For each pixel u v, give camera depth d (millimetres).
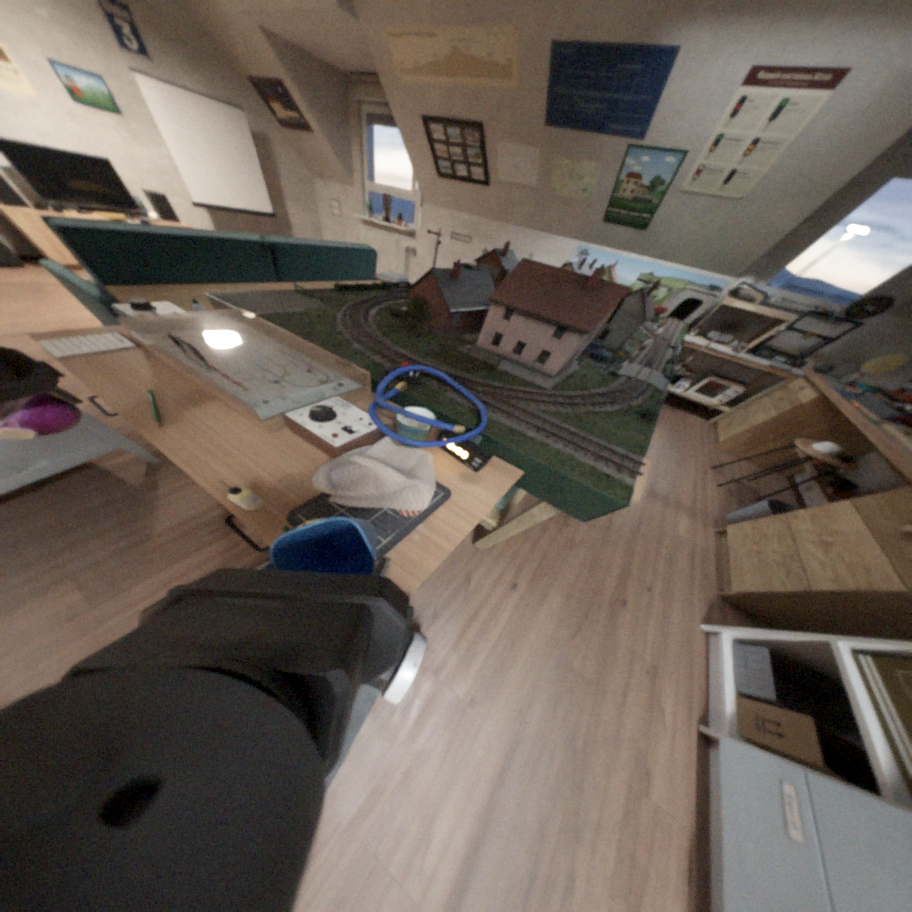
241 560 969
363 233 3717
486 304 958
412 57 1868
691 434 2356
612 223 2279
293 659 82
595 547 1287
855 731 804
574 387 817
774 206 1688
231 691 58
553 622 1003
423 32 1717
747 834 619
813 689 919
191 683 57
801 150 1429
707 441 2312
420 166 2672
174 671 59
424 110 2159
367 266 2094
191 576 905
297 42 2308
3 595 786
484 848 615
